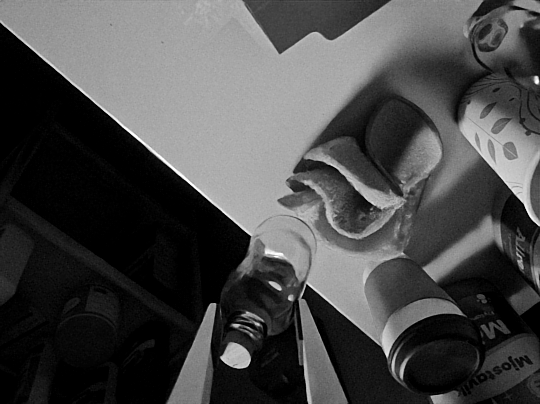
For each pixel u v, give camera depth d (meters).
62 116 1.225
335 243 0.393
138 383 0.835
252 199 0.390
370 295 0.406
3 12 0.306
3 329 0.887
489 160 0.341
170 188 1.354
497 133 0.324
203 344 0.230
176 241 1.267
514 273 0.467
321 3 0.258
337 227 0.371
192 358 0.221
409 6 0.341
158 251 1.153
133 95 0.341
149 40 0.326
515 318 0.412
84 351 0.828
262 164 0.378
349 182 0.370
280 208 0.398
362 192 0.356
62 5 0.310
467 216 0.429
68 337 0.811
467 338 0.338
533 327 0.587
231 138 0.365
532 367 0.367
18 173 0.863
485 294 0.436
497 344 0.391
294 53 0.344
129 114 0.346
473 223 0.433
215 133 0.362
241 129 0.363
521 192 0.300
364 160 0.360
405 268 0.401
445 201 0.418
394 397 0.653
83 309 0.830
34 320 0.910
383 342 0.372
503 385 0.364
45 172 1.142
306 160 0.375
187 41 0.330
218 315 0.252
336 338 0.785
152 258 1.115
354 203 0.391
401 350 0.346
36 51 0.319
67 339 0.812
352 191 0.378
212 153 0.368
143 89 0.340
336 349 0.771
